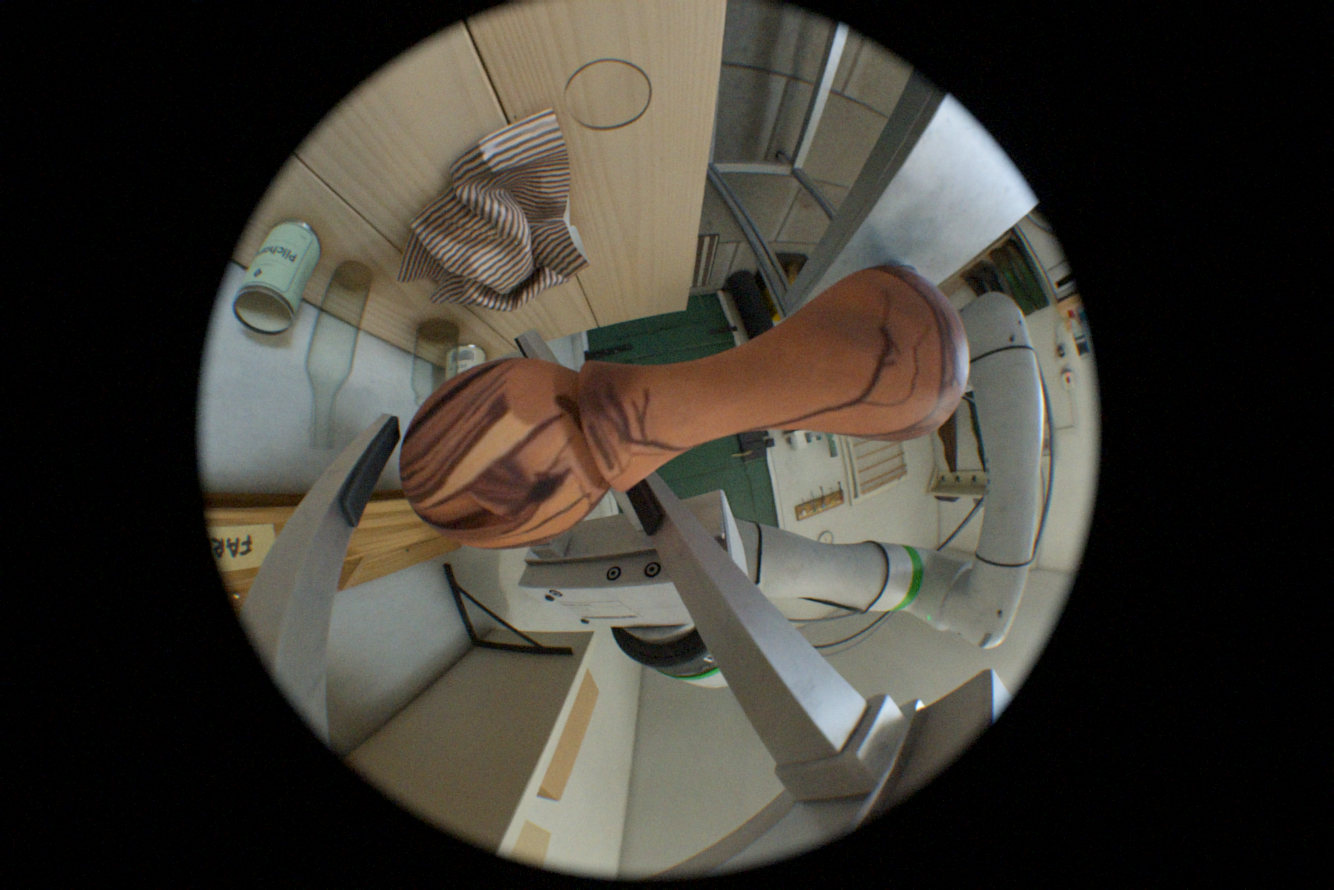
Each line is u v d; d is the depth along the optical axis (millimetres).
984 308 136
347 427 200
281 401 97
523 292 239
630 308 408
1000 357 125
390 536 141
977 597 119
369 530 122
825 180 668
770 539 301
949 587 180
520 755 106
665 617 129
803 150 464
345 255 110
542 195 159
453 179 93
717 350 1571
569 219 208
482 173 98
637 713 891
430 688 169
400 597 214
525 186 147
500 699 187
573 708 235
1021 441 102
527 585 131
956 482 1130
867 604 259
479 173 96
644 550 119
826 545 310
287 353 100
